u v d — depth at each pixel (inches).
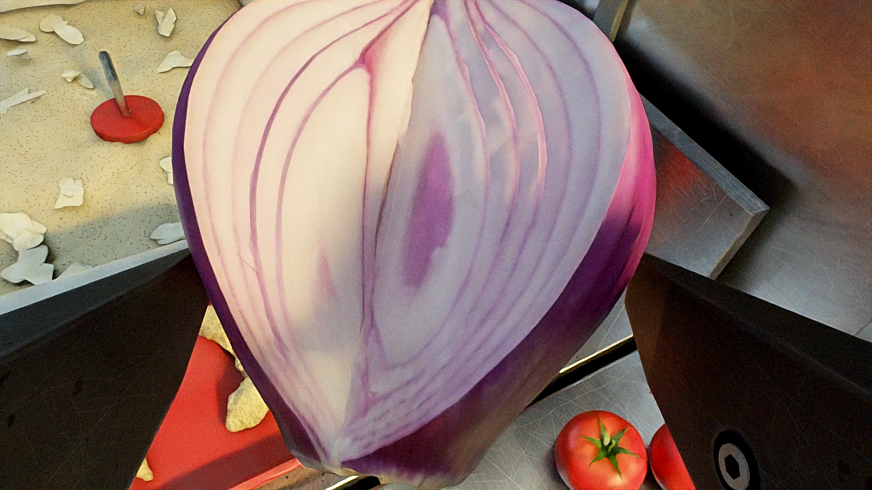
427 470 3.00
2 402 2.24
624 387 17.86
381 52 3.64
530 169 3.04
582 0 21.45
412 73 3.79
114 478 2.95
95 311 2.71
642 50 19.79
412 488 15.35
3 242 23.76
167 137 28.28
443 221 3.23
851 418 2.17
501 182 3.11
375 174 3.48
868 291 15.78
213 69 2.96
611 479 14.37
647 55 19.68
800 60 15.37
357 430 3.06
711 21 17.23
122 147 27.39
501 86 3.36
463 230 3.13
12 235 23.55
